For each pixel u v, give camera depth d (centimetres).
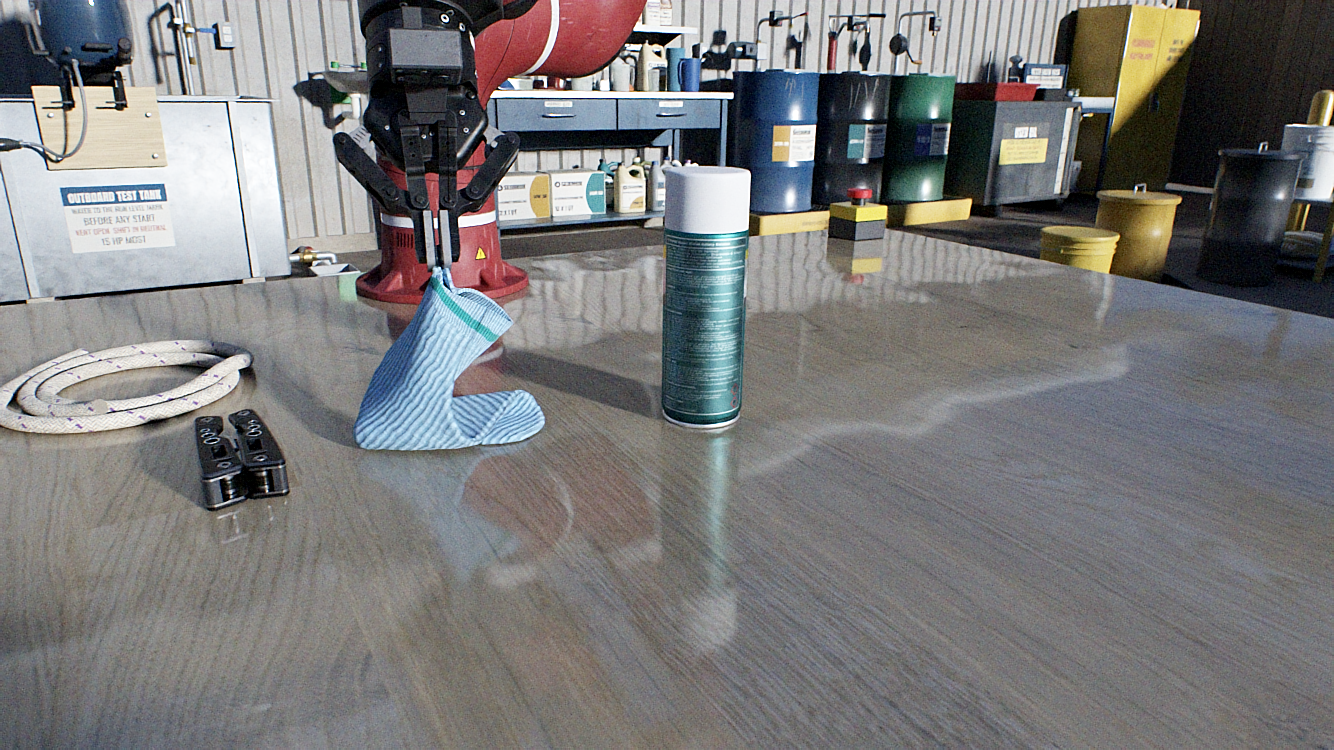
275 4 443.2
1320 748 33.8
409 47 50.9
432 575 44.6
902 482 55.9
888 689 36.7
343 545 47.3
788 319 94.3
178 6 413.8
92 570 44.6
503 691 36.2
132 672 37.0
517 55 93.8
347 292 103.1
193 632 39.8
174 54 424.3
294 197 473.3
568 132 539.2
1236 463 59.6
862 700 36.0
